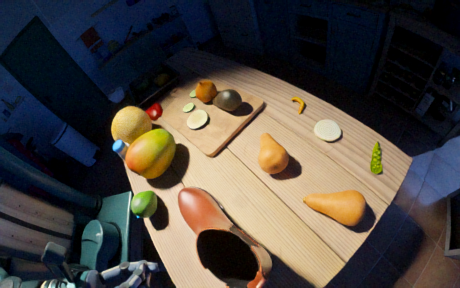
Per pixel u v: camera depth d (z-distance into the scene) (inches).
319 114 17.10
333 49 52.37
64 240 15.11
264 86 21.75
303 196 13.49
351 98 56.66
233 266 10.83
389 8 27.37
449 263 20.01
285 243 12.05
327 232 11.49
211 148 17.89
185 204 13.88
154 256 31.06
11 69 44.06
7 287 3.01
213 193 15.98
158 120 24.58
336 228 11.40
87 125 97.39
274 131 17.62
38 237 11.80
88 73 79.63
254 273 10.40
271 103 19.79
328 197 11.32
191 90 24.85
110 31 73.29
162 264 32.40
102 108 98.56
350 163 13.54
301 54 73.40
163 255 14.07
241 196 15.07
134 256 17.92
